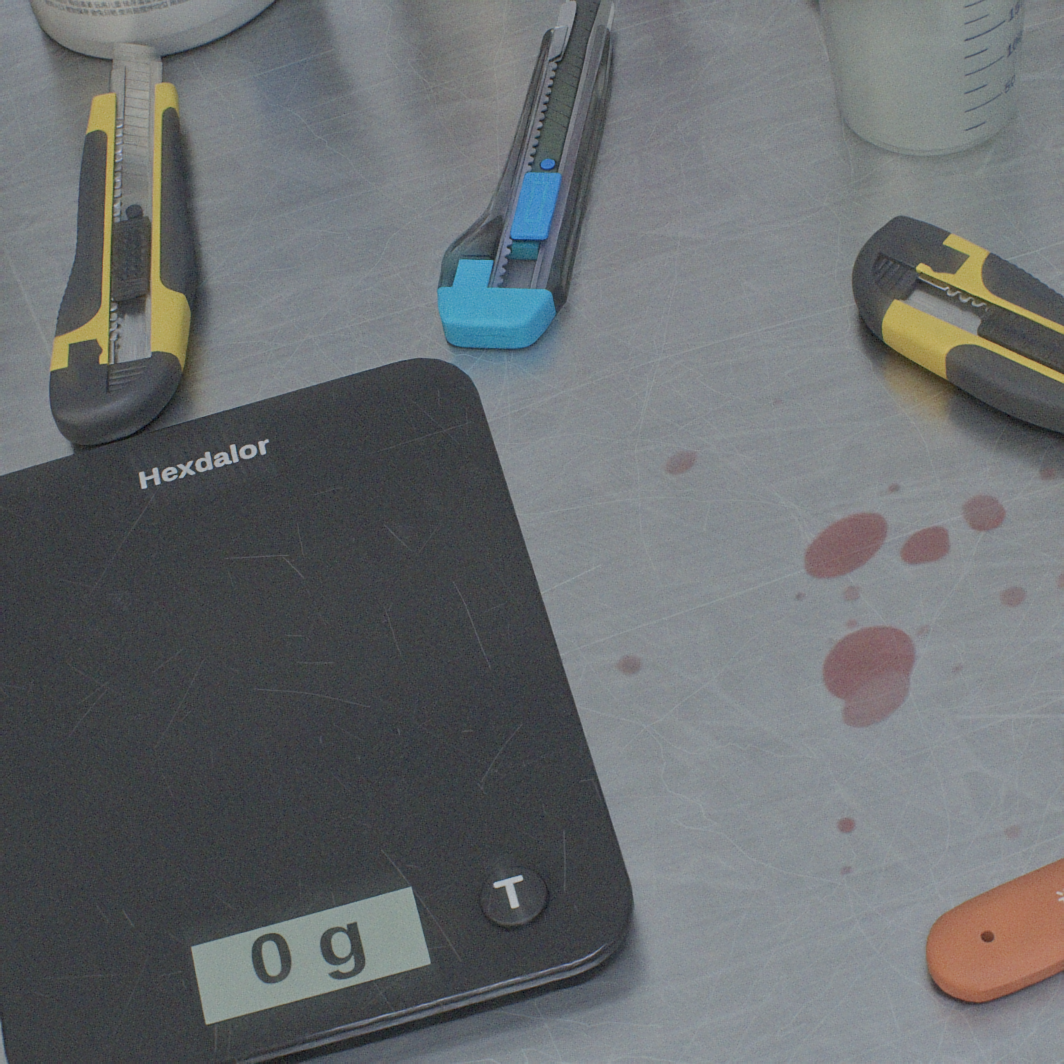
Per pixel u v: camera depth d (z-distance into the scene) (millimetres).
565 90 851
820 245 801
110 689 708
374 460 747
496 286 795
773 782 678
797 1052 627
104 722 701
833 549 724
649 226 817
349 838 665
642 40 876
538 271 796
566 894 645
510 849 656
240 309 821
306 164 860
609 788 685
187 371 807
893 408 754
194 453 759
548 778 668
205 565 731
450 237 827
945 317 757
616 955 652
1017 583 707
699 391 769
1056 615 698
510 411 776
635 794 682
